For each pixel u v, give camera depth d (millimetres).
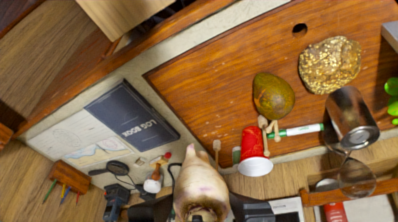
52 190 763
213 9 316
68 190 796
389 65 365
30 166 711
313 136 556
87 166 795
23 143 706
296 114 500
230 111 511
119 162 739
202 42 385
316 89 400
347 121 385
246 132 537
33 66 789
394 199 586
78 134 624
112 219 839
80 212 841
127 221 1011
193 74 437
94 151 697
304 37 352
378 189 473
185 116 537
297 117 507
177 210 296
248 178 700
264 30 351
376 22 307
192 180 287
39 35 831
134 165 736
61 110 555
